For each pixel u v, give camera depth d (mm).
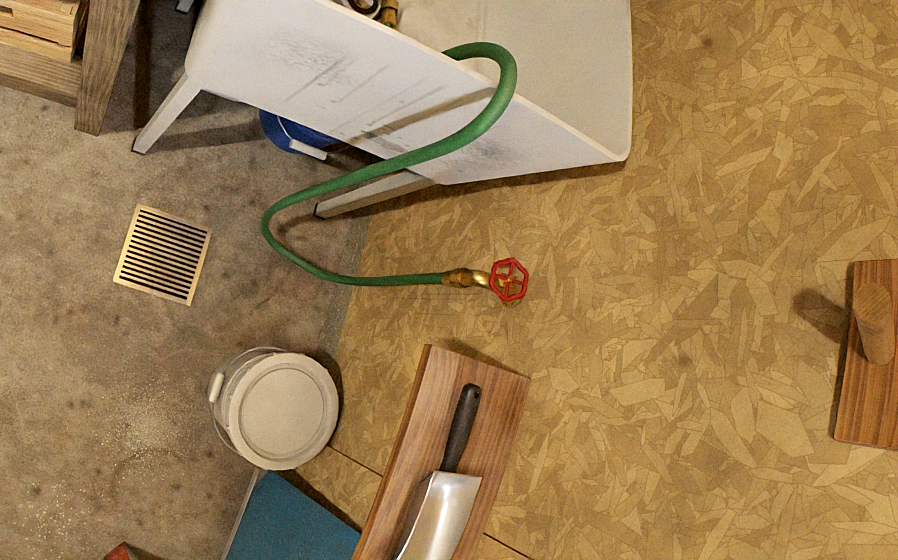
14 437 1289
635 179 518
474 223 851
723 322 359
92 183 1331
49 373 1300
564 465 520
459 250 875
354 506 932
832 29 246
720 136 393
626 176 534
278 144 1331
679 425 381
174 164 1339
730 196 374
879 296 146
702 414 357
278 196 1340
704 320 383
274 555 948
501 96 467
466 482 581
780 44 312
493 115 478
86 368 1303
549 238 661
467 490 578
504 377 621
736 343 338
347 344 1177
